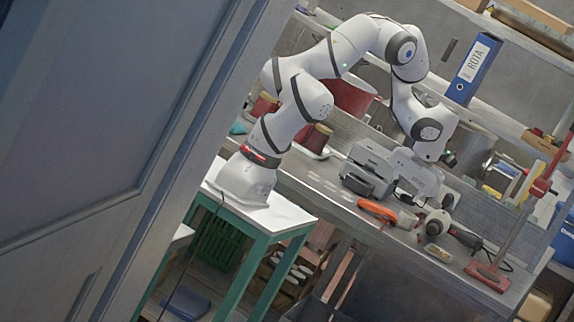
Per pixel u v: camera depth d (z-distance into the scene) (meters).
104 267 2.607
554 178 7.535
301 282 5.979
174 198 2.752
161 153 2.546
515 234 4.762
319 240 7.372
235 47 2.624
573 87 7.465
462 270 4.672
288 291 5.587
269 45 2.770
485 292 4.555
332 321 5.456
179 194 2.768
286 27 7.875
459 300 4.638
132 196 2.530
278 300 5.603
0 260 1.992
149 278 2.905
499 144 7.599
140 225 2.707
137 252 2.726
